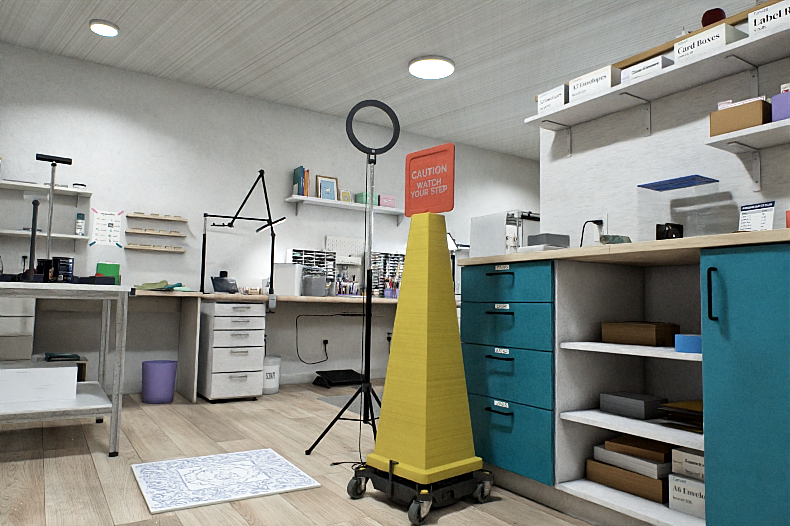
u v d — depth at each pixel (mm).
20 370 2499
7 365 2613
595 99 2243
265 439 2849
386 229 5424
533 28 3483
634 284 2187
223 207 4579
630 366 2147
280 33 3614
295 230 4911
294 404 3846
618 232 2345
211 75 4309
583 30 3495
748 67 1908
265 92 4636
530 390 1998
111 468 2308
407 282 2062
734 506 1402
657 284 2177
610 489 1849
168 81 4396
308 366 4913
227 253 4578
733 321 1429
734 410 1415
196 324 3876
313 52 3878
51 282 2435
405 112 5048
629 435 2004
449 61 3932
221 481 2139
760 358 1371
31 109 3891
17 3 3311
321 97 4723
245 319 3924
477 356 2247
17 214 3816
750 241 1390
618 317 2122
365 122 5348
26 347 3311
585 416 1864
